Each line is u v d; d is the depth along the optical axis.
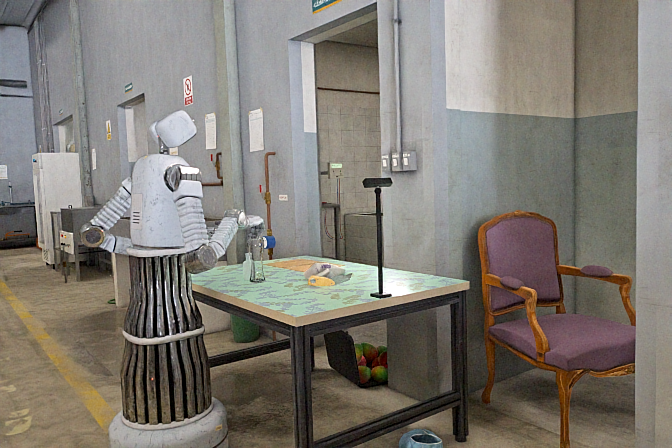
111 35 6.881
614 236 3.307
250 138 4.156
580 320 2.592
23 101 11.890
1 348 4.141
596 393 2.907
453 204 2.780
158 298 2.127
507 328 2.662
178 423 2.119
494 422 2.609
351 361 3.073
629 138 3.192
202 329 2.225
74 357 3.849
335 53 6.924
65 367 3.641
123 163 7.008
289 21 3.609
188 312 2.184
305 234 3.791
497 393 2.954
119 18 6.562
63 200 8.219
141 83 6.098
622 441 2.383
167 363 2.130
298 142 3.724
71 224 6.991
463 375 2.415
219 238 2.112
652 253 1.896
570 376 2.261
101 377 3.426
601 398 2.841
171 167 2.099
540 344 2.374
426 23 2.648
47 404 3.024
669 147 1.827
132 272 2.185
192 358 2.182
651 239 1.895
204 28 4.670
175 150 5.417
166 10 5.334
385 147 2.952
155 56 5.676
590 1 3.314
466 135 2.859
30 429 2.714
